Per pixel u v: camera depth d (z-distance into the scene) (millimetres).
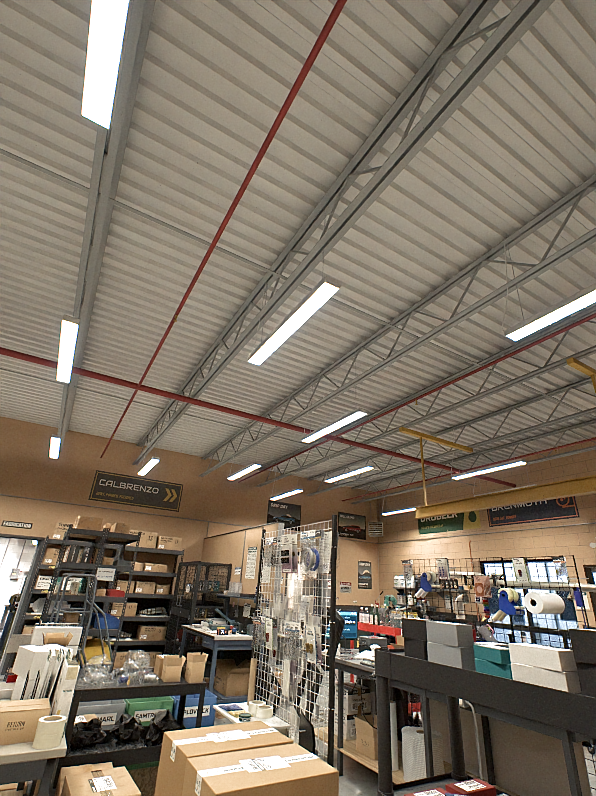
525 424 6837
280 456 9132
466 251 3526
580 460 7322
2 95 2571
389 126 2541
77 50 2298
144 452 7798
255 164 2267
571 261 3523
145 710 3216
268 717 2571
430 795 1247
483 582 3499
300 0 2083
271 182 2988
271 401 6543
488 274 3711
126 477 8508
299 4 2098
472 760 3392
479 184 2954
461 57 2267
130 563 5653
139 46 2228
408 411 6577
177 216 3349
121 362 5644
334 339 4794
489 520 8547
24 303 4531
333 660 2296
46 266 3916
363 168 2801
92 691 2515
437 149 2739
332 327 4579
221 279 3978
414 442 7723
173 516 8718
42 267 3987
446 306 4205
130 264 3860
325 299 2768
